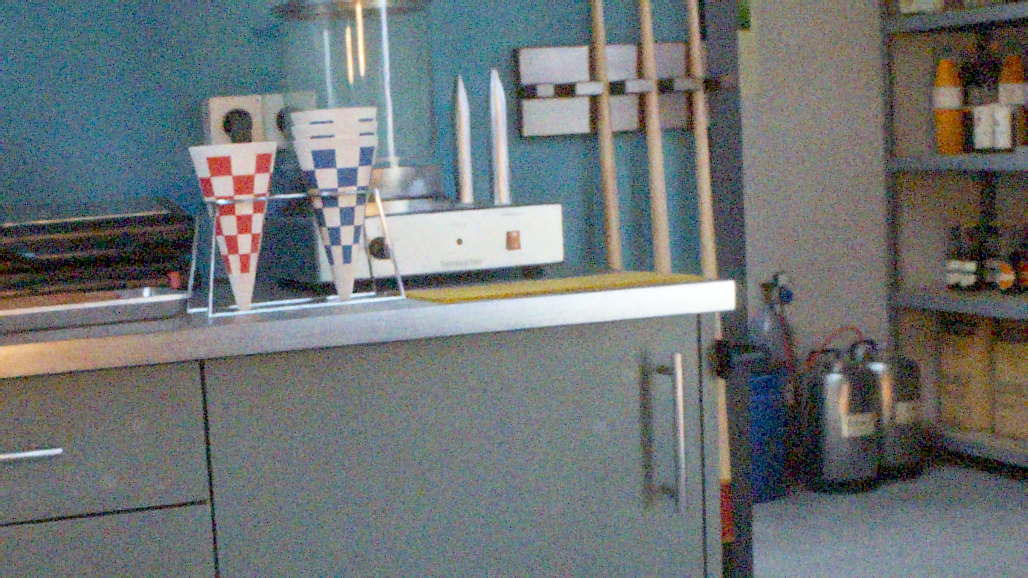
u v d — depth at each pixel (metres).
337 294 2.046
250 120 2.302
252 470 1.829
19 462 1.767
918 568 4.316
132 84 2.315
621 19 2.473
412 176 2.096
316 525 1.856
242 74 2.350
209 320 1.824
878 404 5.374
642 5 2.446
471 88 2.432
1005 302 5.180
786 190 5.614
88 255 1.996
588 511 1.932
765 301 5.527
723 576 2.556
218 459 1.819
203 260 2.374
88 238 2.040
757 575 4.368
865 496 5.193
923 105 5.697
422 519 1.885
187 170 2.351
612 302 1.860
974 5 5.311
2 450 1.761
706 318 1.934
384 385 1.852
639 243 2.530
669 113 2.492
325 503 1.855
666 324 1.923
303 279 2.085
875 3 5.599
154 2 2.306
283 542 1.849
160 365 1.789
